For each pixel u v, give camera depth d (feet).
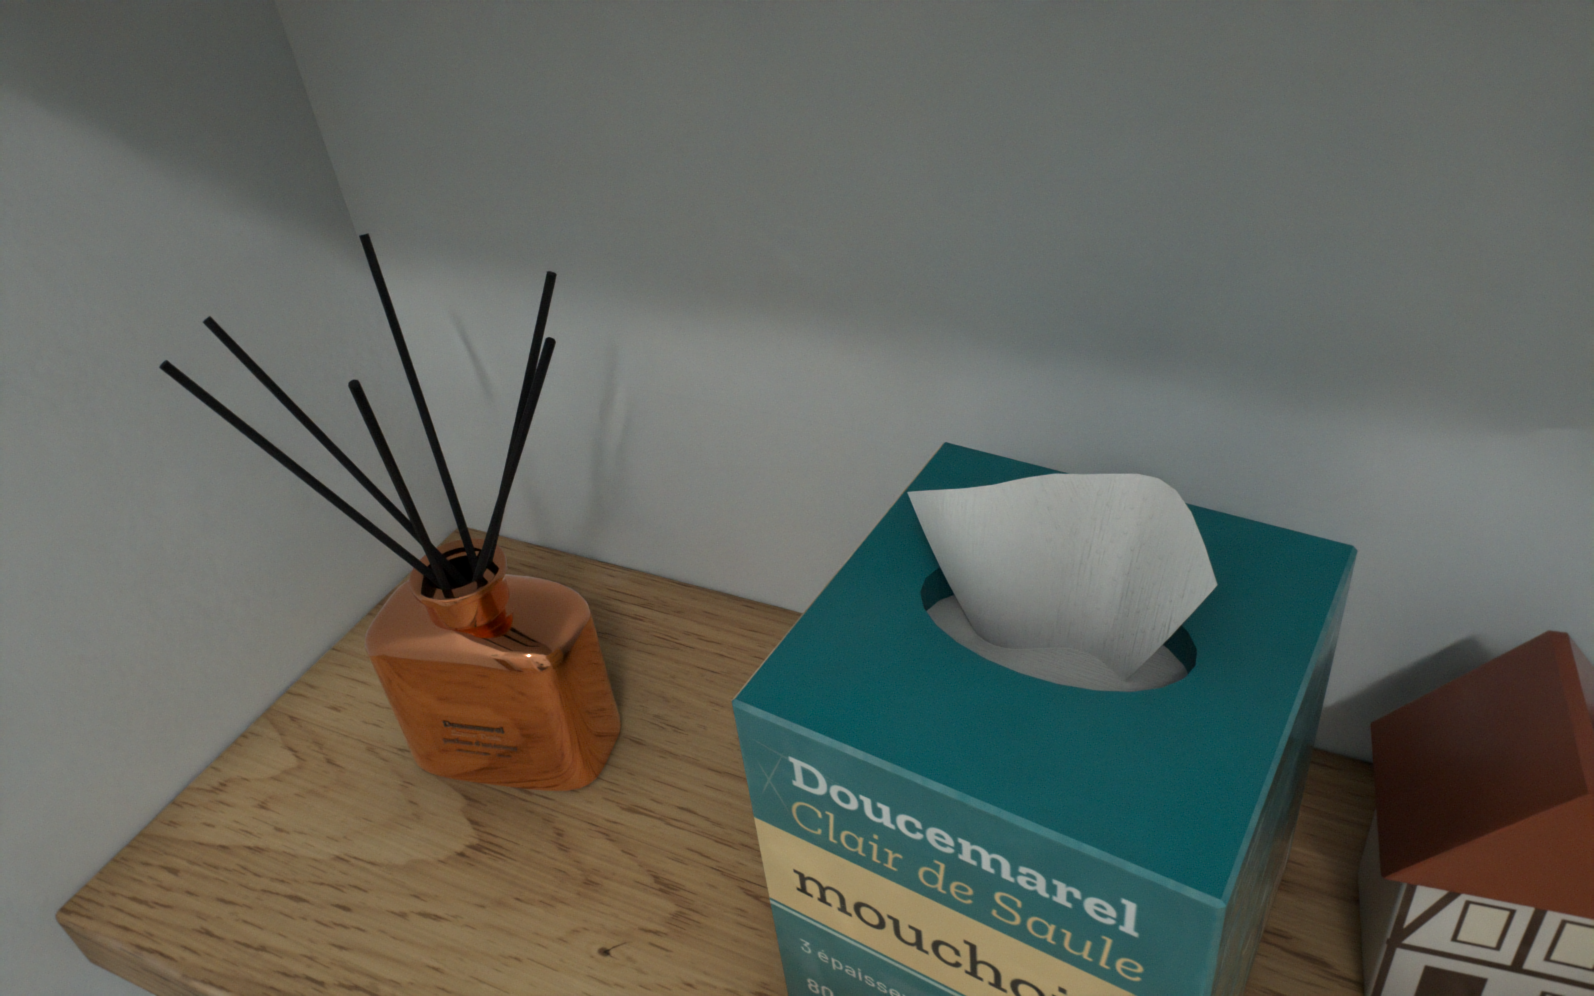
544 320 1.163
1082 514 0.940
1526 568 1.112
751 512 1.533
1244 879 0.817
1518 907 0.969
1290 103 0.968
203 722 1.479
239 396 1.438
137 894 1.344
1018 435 1.276
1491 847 0.924
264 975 1.246
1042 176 1.095
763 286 1.310
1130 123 1.033
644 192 1.307
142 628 1.378
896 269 1.222
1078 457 1.258
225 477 1.441
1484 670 1.024
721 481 1.523
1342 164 0.978
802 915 1.052
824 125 1.163
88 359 1.261
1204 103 0.997
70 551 1.282
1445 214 0.966
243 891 1.332
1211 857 0.772
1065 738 0.859
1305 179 0.997
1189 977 0.803
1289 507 1.184
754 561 1.586
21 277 1.185
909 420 1.329
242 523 1.476
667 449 1.533
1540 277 0.963
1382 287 1.021
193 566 1.424
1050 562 0.945
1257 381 1.120
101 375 1.277
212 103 1.336
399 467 1.700
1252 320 1.088
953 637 1.001
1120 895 0.793
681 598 1.639
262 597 1.525
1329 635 0.949
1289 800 1.020
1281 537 1.004
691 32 1.169
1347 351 1.067
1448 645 1.196
